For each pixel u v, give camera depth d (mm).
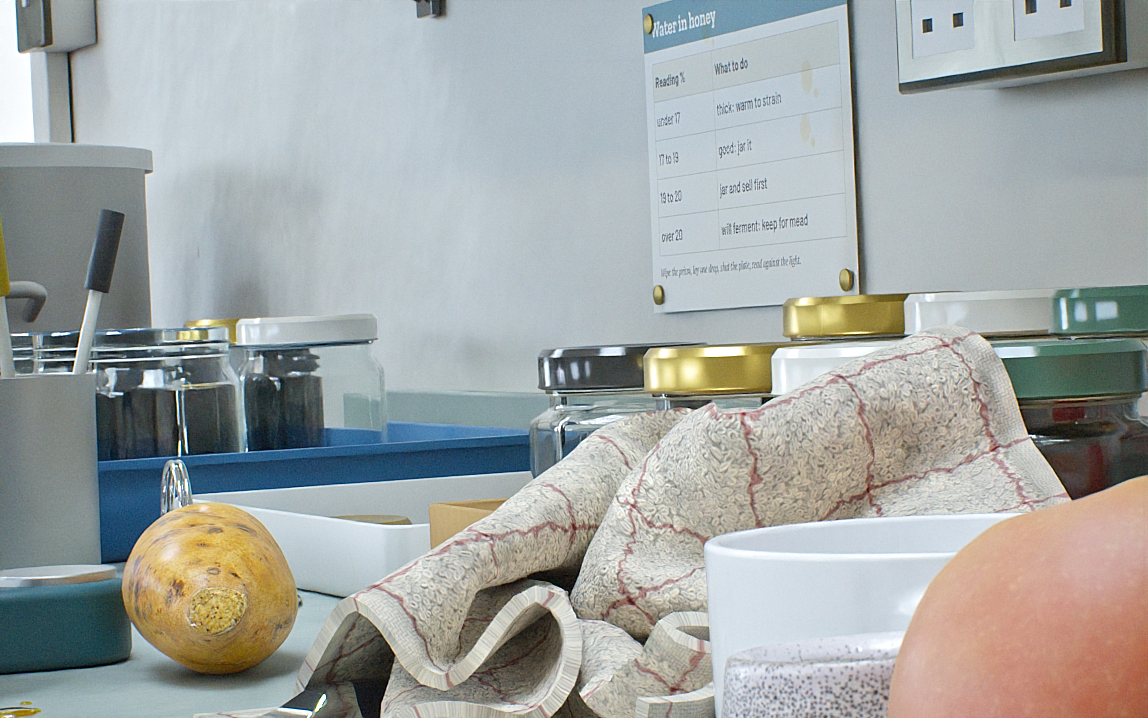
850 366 805
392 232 1826
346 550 1187
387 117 1823
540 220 1625
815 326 1101
